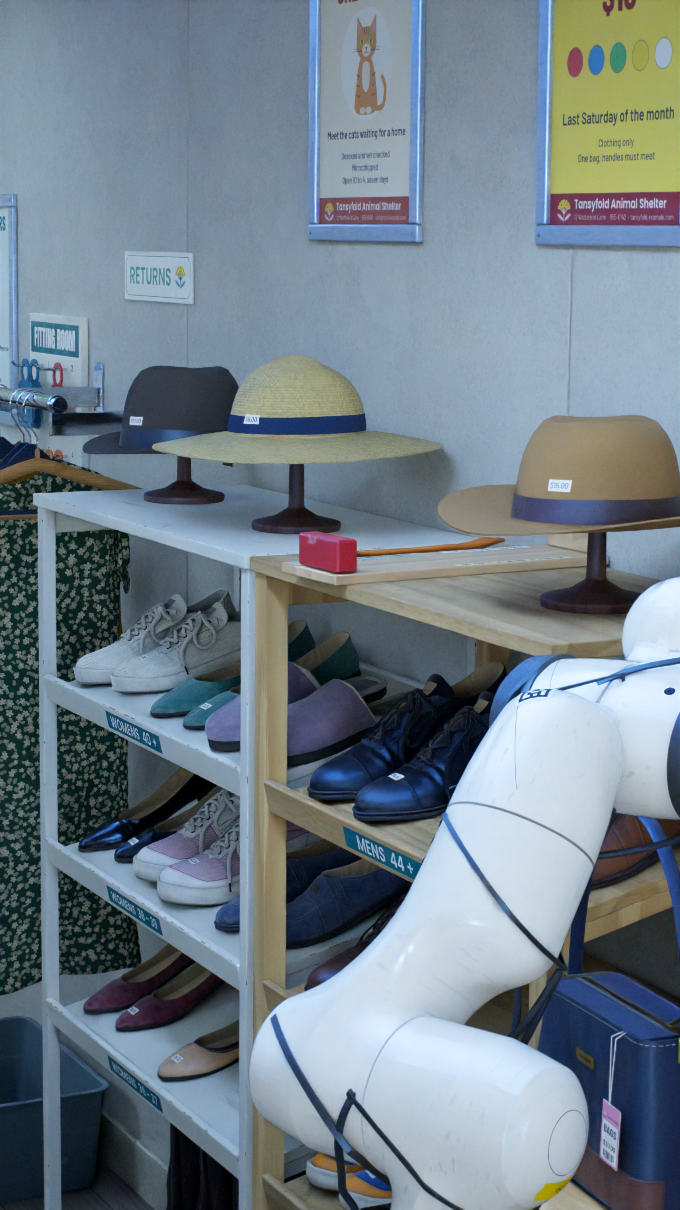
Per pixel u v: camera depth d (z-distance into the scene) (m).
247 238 3.840
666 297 2.821
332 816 2.845
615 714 1.722
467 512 2.614
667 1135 2.179
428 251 3.319
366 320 3.494
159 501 3.573
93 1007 3.751
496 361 3.175
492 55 3.137
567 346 3.018
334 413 3.200
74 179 4.503
